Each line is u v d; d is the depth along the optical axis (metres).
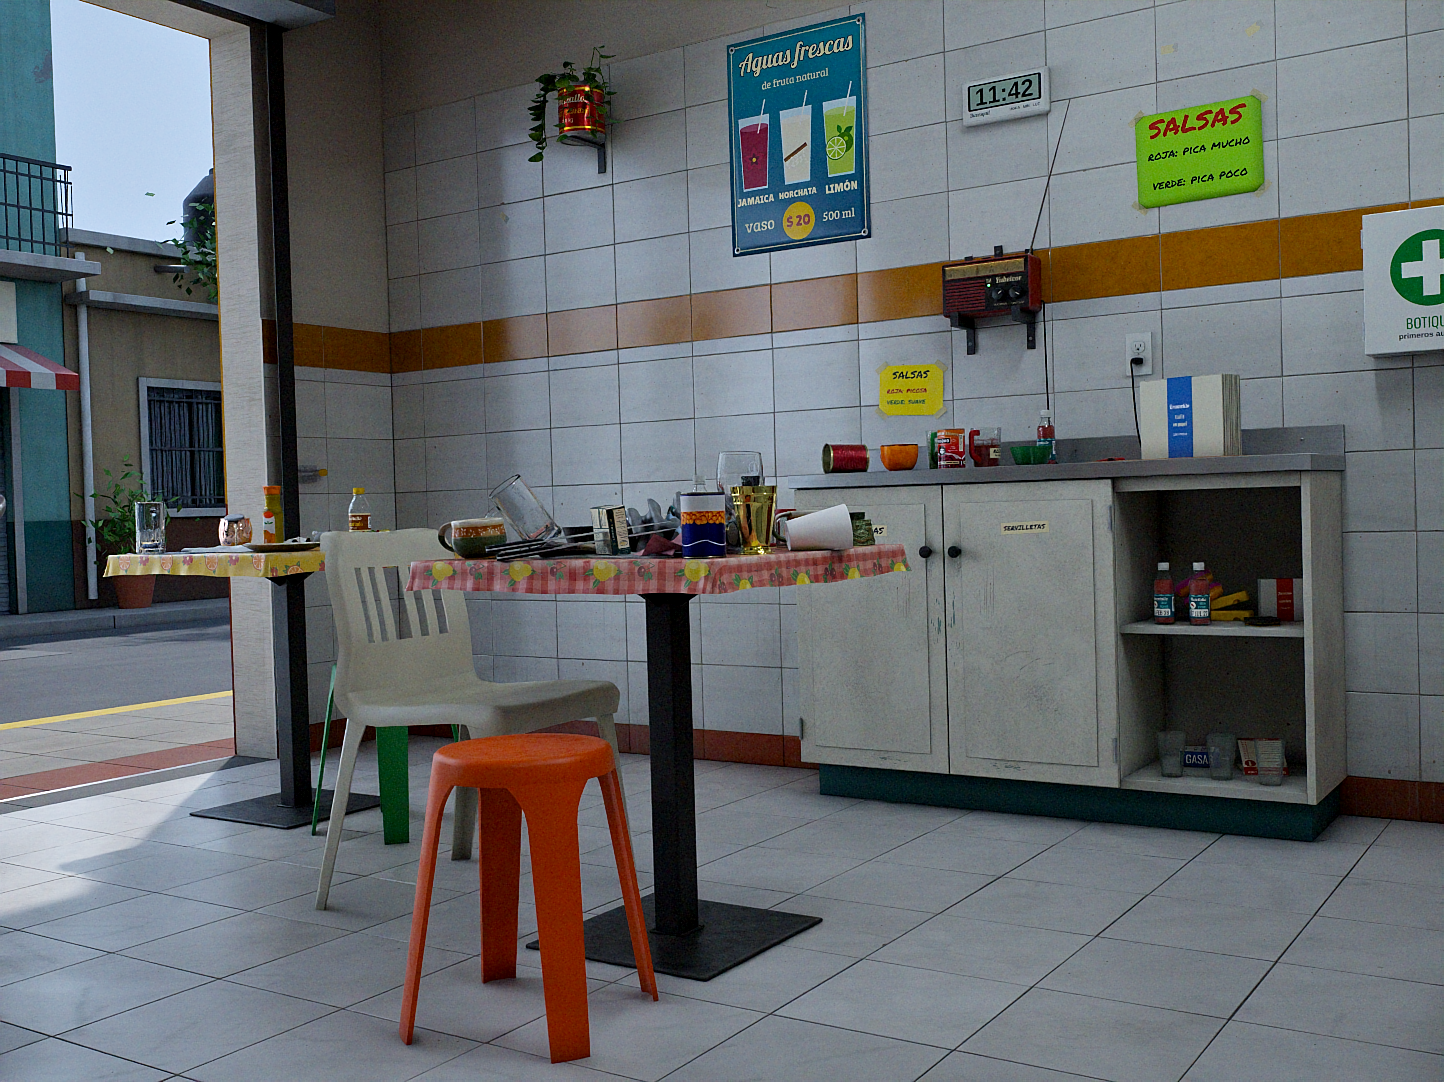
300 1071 2.177
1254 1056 2.127
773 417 4.585
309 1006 2.467
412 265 5.434
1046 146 4.063
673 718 2.771
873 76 4.351
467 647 3.403
